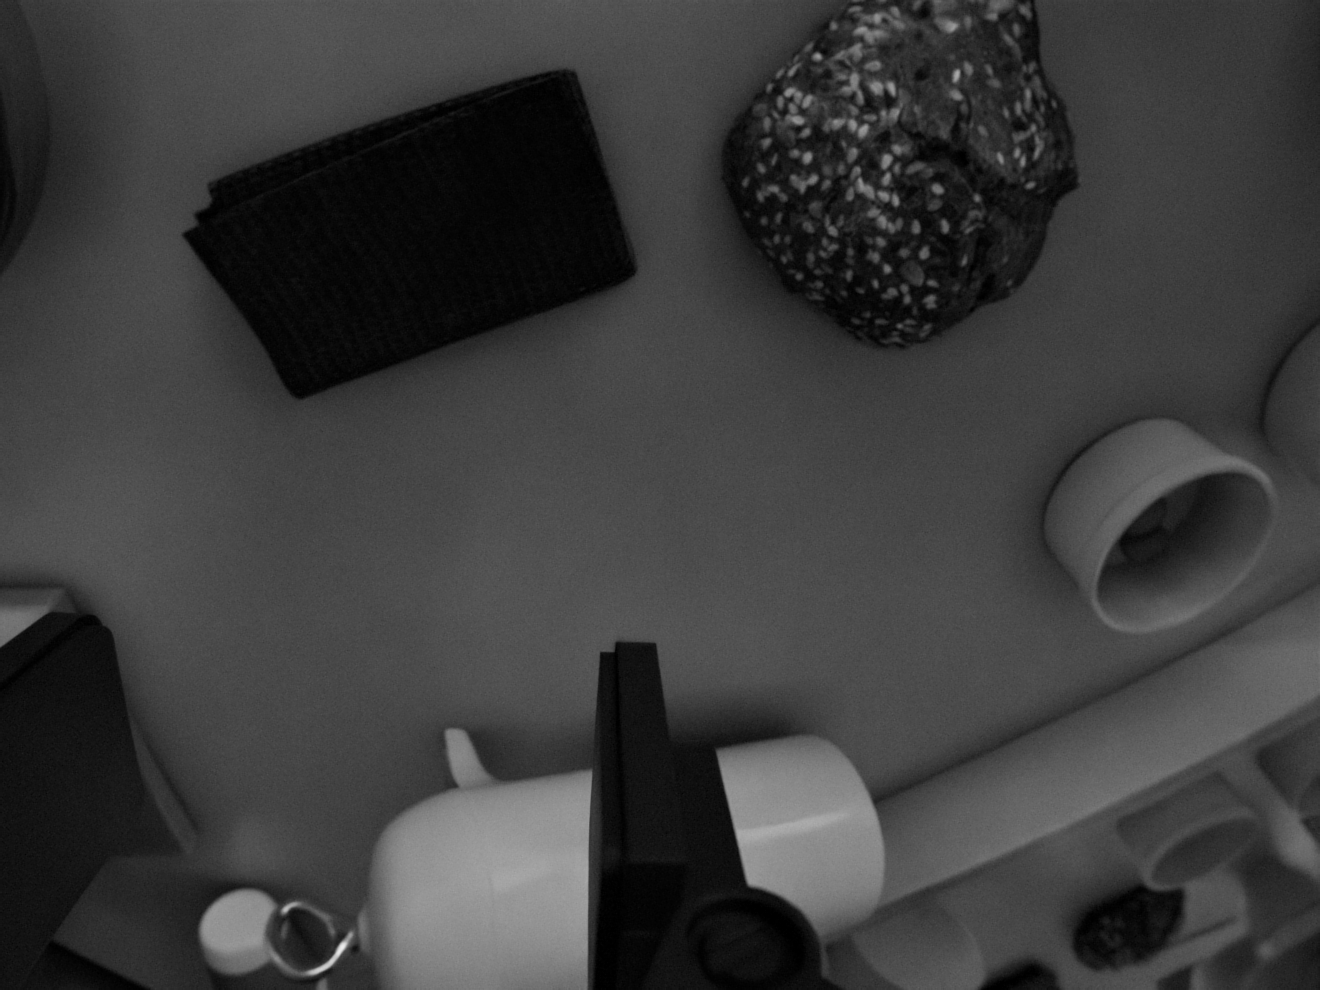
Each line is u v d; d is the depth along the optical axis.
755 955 0.056
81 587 0.287
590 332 0.260
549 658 0.344
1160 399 0.311
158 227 0.219
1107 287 0.277
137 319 0.233
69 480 0.260
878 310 0.237
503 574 0.313
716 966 0.055
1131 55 0.230
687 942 0.058
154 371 0.244
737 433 0.291
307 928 0.449
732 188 0.226
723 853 0.073
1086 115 0.240
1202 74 0.236
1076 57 0.229
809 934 0.057
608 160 0.230
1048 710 0.424
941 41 0.195
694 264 0.252
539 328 0.256
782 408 0.287
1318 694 0.361
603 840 0.064
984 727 0.423
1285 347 0.305
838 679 0.380
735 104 0.225
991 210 0.217
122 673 0.315
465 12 0.201
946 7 0.194
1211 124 0.246
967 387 0.294
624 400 0.276
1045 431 0.311
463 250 0.226
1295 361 0.301
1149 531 0.323
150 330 0.236
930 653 0.379
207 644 0.312
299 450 0.269
